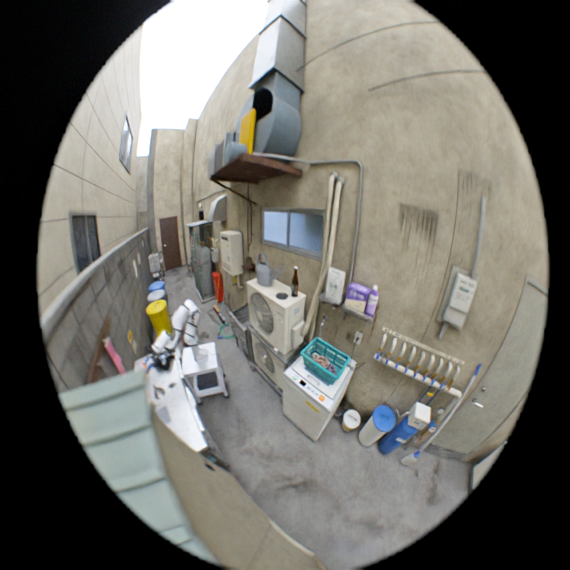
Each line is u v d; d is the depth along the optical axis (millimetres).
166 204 4580
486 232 392
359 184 988
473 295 513
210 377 1530
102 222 1056
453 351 643
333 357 1372
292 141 1159
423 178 665
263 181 1746
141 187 4434
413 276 862
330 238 1205
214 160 1720
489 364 356
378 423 954
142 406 190
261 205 1860
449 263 648
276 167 1098
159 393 748
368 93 700
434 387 707
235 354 2314
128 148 1871
